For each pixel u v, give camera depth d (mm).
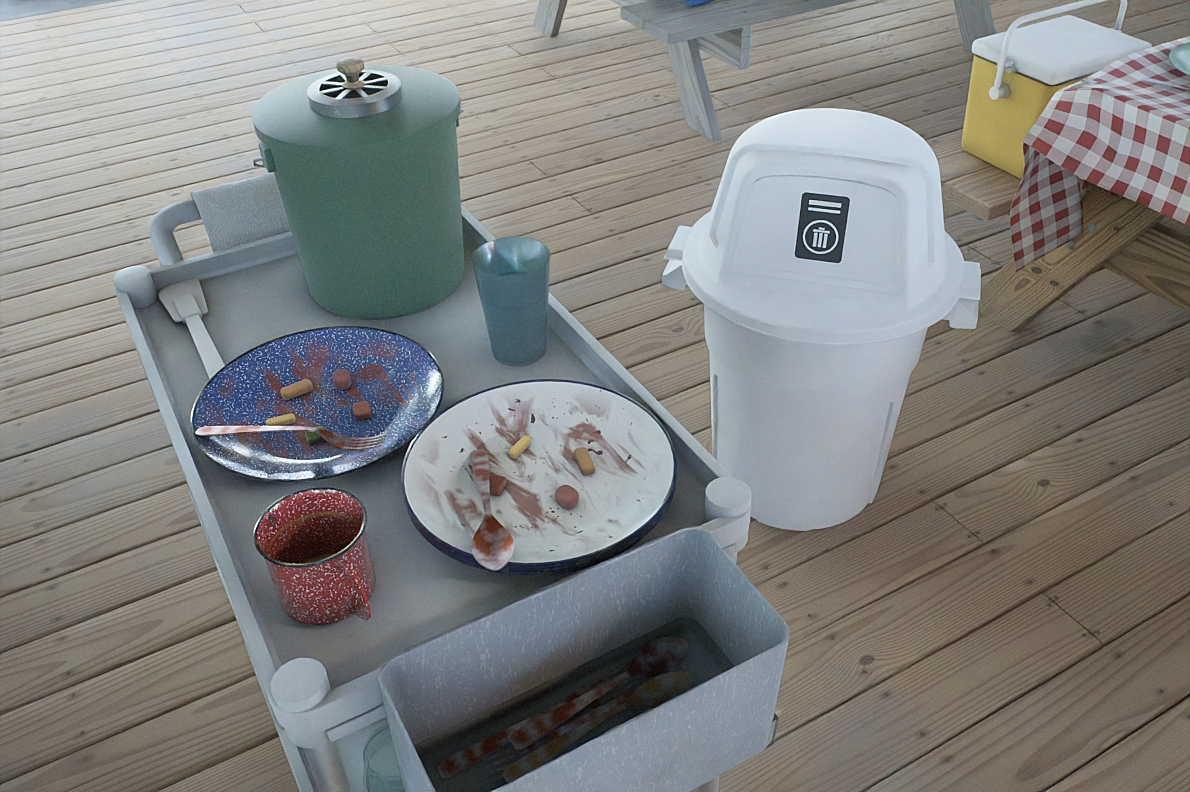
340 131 1125
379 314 1253
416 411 1097
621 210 3188
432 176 1180
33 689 1853
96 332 2731
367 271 1212
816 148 1753
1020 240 2177
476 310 1271
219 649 1915
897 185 1678
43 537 2148
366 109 1147
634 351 2613
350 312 1255
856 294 1774
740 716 851
